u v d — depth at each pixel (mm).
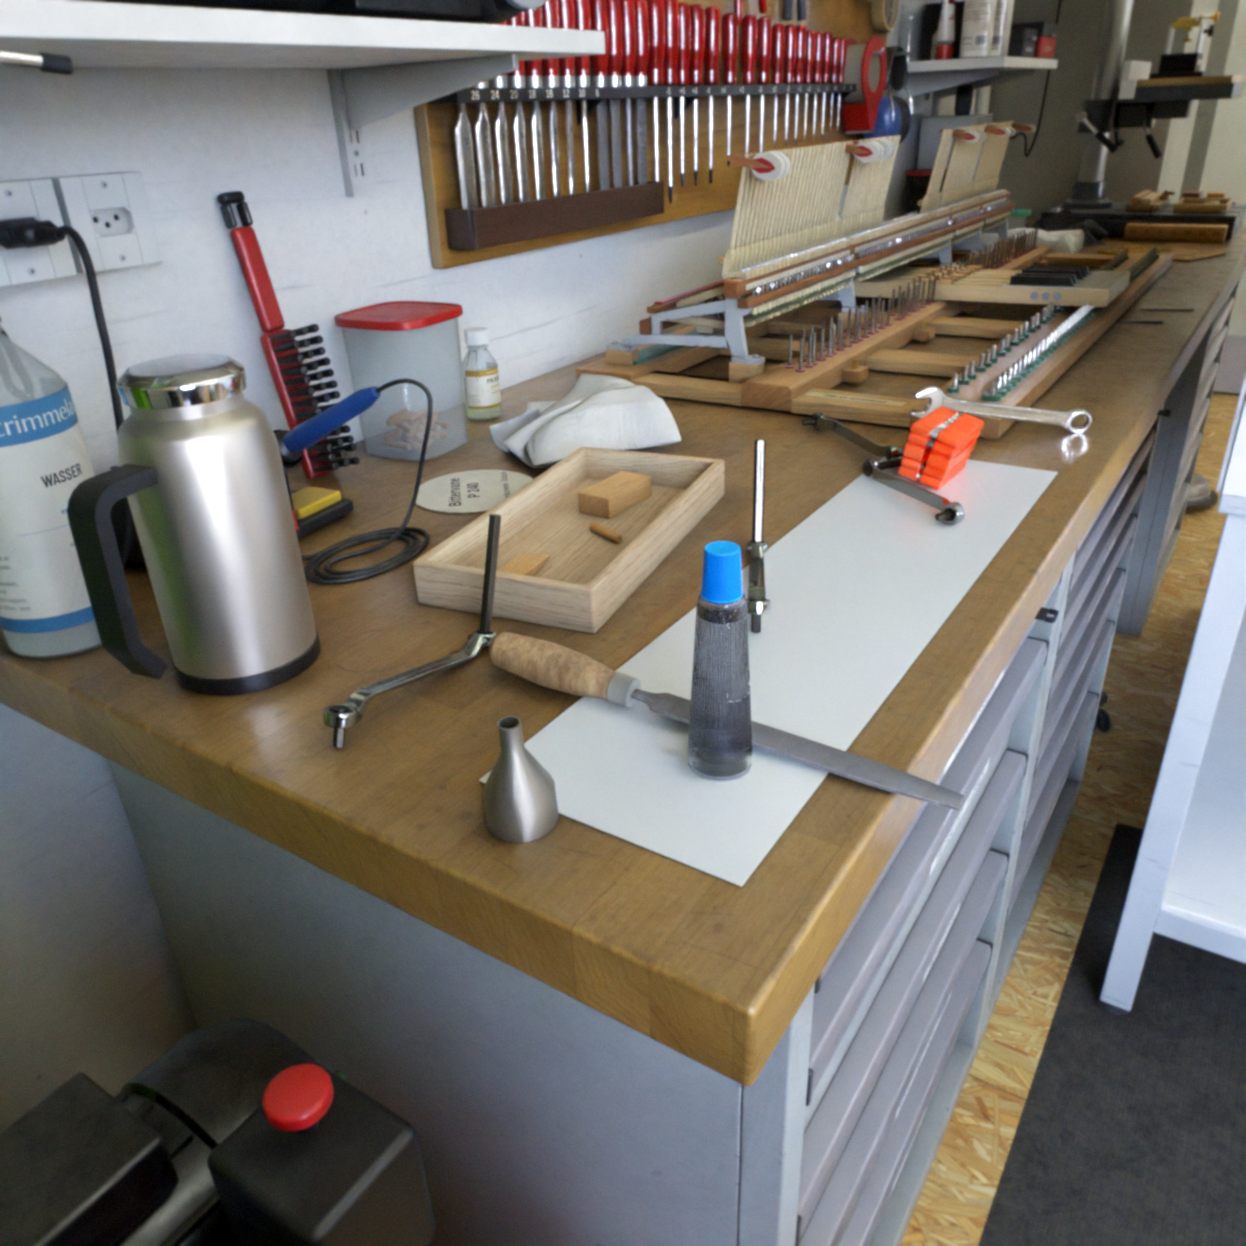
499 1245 888
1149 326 1539
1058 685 1372
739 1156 628
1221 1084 1360
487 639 688
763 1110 594
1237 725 1727
